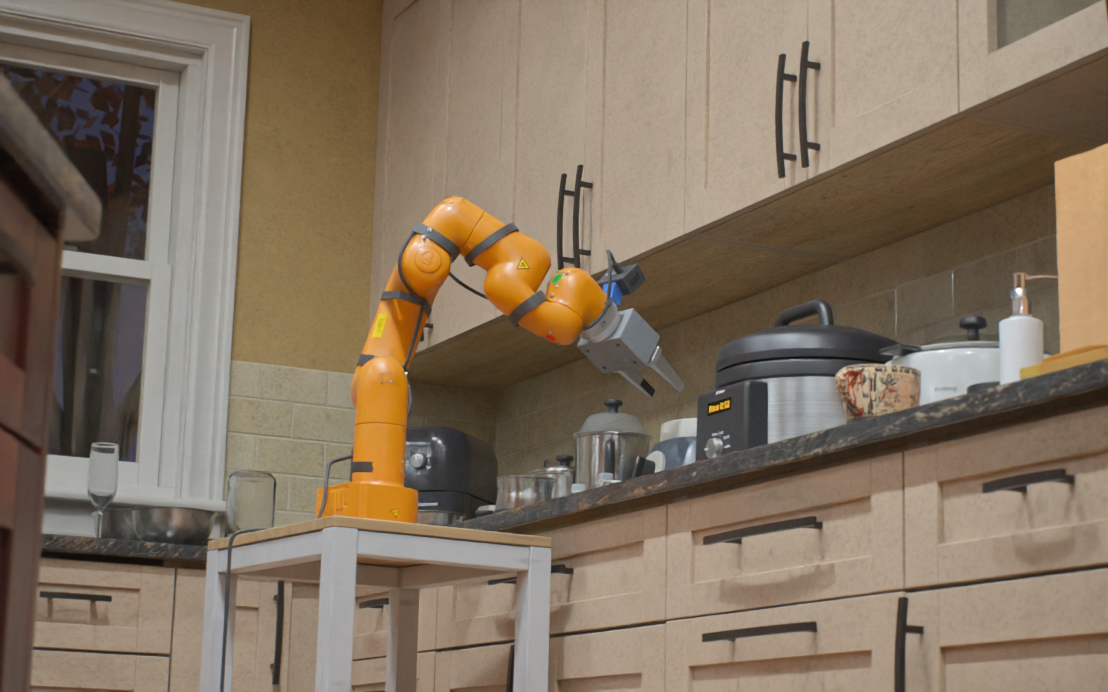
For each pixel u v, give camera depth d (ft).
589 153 13.130
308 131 16.292
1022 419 7.714
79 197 5.304
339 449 15.935
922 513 8.074
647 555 9.962
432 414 16.315
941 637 7.883
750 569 9.183
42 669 12.740
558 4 13.855
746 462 9.102
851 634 8.404
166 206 15.991
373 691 12.529
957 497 7.935
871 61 10.479
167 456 15.454
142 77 16.086
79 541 12.886
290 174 16.166
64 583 12.886
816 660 8.649
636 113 12.682
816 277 12.650
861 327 12.165
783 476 9.112
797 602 8.783
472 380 16.218
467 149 14.944
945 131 10.000
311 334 16.015
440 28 15.593
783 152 10.914
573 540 10.665
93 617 12.952
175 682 13.076
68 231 5.486
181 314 15.686
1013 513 7.631
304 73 16.362
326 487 10.786
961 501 7.911
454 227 11.143
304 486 15.763
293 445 15.782
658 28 12.553
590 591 10.493
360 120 16.499
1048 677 7.359
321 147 16.316
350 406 16.033
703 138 11.858
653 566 9.898
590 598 10.485
